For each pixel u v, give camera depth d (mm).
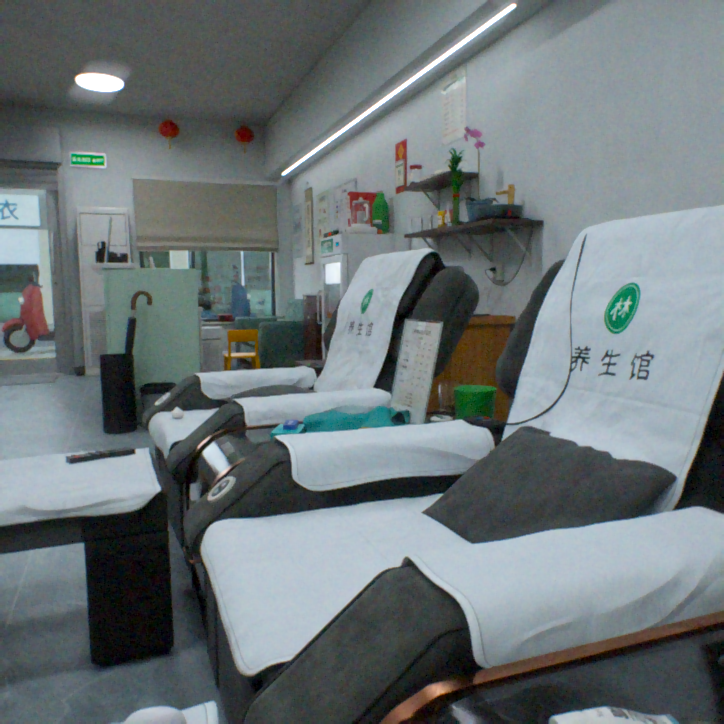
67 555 2134
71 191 6857
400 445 1427
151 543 1483
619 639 704
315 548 1141
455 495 1261
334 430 1733
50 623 1693
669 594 750
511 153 3396
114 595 1463
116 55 5250
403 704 620
